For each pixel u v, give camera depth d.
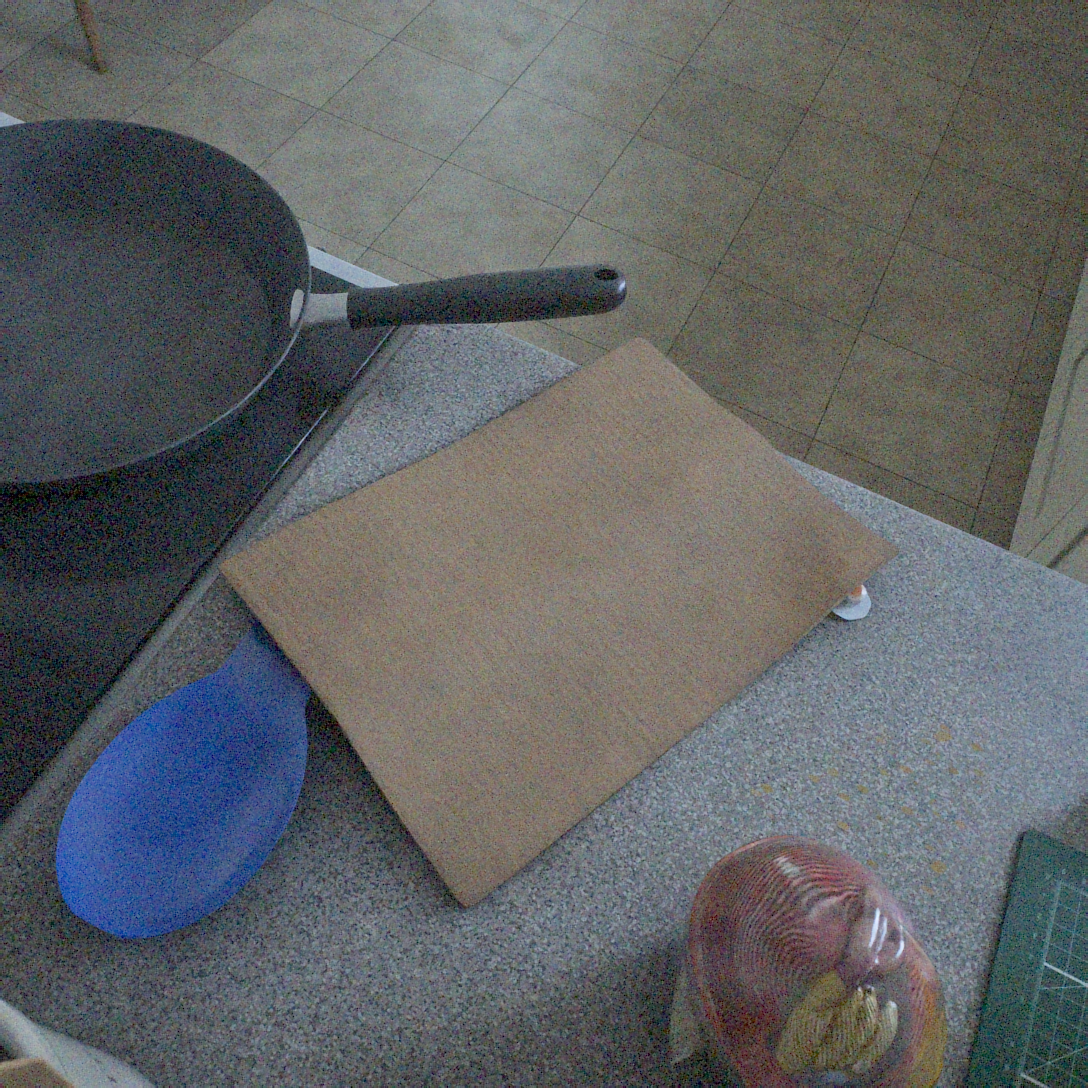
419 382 0.604
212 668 0.495
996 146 2.326
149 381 0.590
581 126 2.214
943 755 0.509
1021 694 0.532
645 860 0.466
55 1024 0.407
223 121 2.104
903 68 2.457
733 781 0.491
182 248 0.649
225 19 2.290
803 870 0.344
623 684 0.507
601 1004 0.432
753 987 0.328
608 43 2.390
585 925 0.448
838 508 0.572
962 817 0.492
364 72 2.238
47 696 0.489
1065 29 2.626
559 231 2.028
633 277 1.980
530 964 0.437
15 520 0.539
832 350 1.928
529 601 0.517
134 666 0.509
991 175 2.266
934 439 1.834
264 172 2.034
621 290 0.557
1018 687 0.534
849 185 2.198
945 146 2.307
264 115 2.127
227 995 0.419
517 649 0.505
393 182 2.057
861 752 0.505
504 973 0.434
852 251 2.084
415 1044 0.416
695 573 0.547
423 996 0.426
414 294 0.569
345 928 0.438
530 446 0.581
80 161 0.646
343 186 2.035
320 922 0.438
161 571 0.531
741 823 0.480
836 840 0.480
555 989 0.433
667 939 0.448
